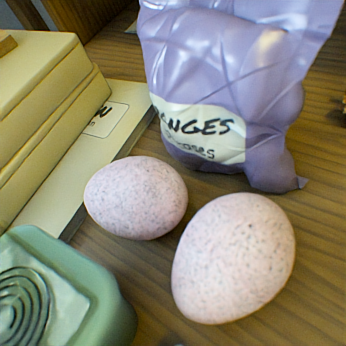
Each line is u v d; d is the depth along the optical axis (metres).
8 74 0.246
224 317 0.140
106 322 0.126
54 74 0.246
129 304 0.174
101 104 0.302
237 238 0.136
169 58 0.164
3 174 0.230
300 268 0.174
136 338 0.179
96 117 0.298
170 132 0.188
